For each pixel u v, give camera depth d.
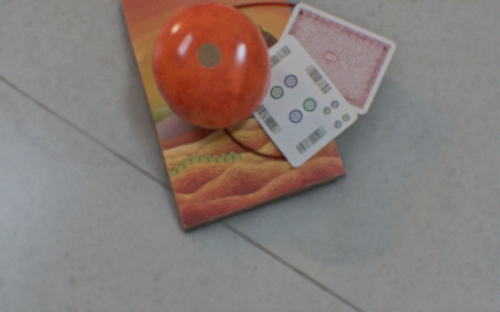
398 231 0.809
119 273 0.803
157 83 0.793
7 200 0.823
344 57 0.827
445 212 0.814
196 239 0.810
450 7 0.870
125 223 0.815
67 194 0.824
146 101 0.847
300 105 0.820
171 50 0.782
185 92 0.778
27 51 0.864
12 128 0.842
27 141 0.838
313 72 0.826
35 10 0.876
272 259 0.804
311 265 0.802
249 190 0.806
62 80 0.855
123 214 0.818
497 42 0.859
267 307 0.792
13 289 0.800
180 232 0.812
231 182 0.809
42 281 0.801
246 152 0.815
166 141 0.822
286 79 0.828
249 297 0.795
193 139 0.821
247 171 0.811
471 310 0.788
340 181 0.823
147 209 0.819
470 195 0.818
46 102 0.849
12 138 0.839
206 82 0.775
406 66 0.853
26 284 0.801
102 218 0.817
